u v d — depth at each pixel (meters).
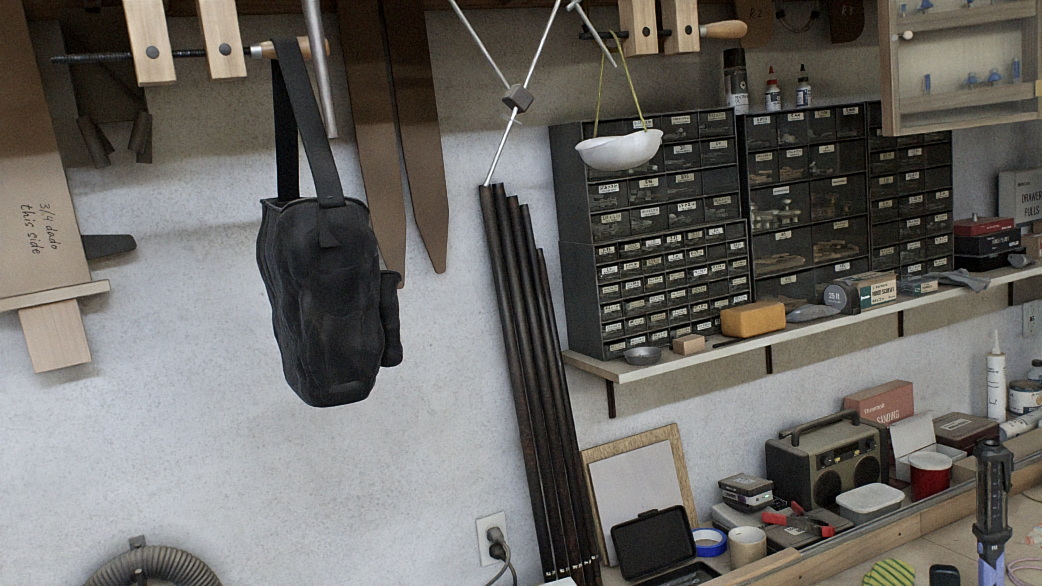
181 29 1.394
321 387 0.945
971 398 2.481
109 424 1.413
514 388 1.680
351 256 0.912
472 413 1.726
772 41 1.975
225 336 1.483
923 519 1.816
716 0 1.842
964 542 1.777
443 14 1.598
